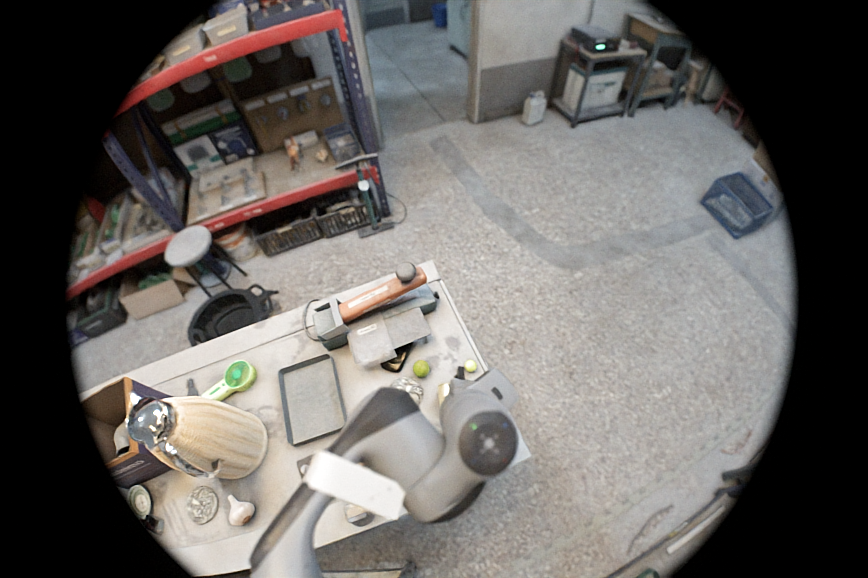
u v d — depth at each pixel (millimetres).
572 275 1899
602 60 2206
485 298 1849
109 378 1691
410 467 357
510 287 1878
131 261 1665
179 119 1635
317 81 1796
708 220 2082
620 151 2504
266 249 2114
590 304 1792
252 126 1850
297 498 307
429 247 2067
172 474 709
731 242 1974
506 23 2125
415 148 2623
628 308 1765
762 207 1958
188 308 1925
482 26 2093
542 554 1203
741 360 1554
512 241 2056
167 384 835
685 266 1891
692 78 2668
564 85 2745
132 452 568
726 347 1601
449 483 343
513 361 1647
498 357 1662
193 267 2028
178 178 2122
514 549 1223
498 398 486
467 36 3189
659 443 1390
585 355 1640
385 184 2407
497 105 2691
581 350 1656
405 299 867
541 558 1195
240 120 1797
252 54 1765
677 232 2035
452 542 1252
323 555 1239
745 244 1961
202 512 653
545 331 1723
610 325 1718
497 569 1188
